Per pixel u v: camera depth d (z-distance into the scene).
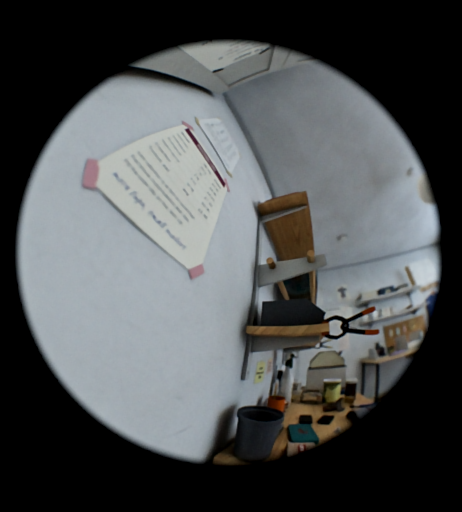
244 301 0.357
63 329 0.057
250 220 0.519
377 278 1.529
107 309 0.100
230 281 0.313
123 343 0.103
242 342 0.310
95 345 0.078
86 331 0.075
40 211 0.051
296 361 1.435
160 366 0.128
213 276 0.261
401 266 1.316
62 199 0.070
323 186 1.143
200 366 0.181
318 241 1.722
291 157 1.020
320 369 0.590
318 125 0.730
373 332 0.164
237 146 0.606
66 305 0.066
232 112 0.763
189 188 0.239
